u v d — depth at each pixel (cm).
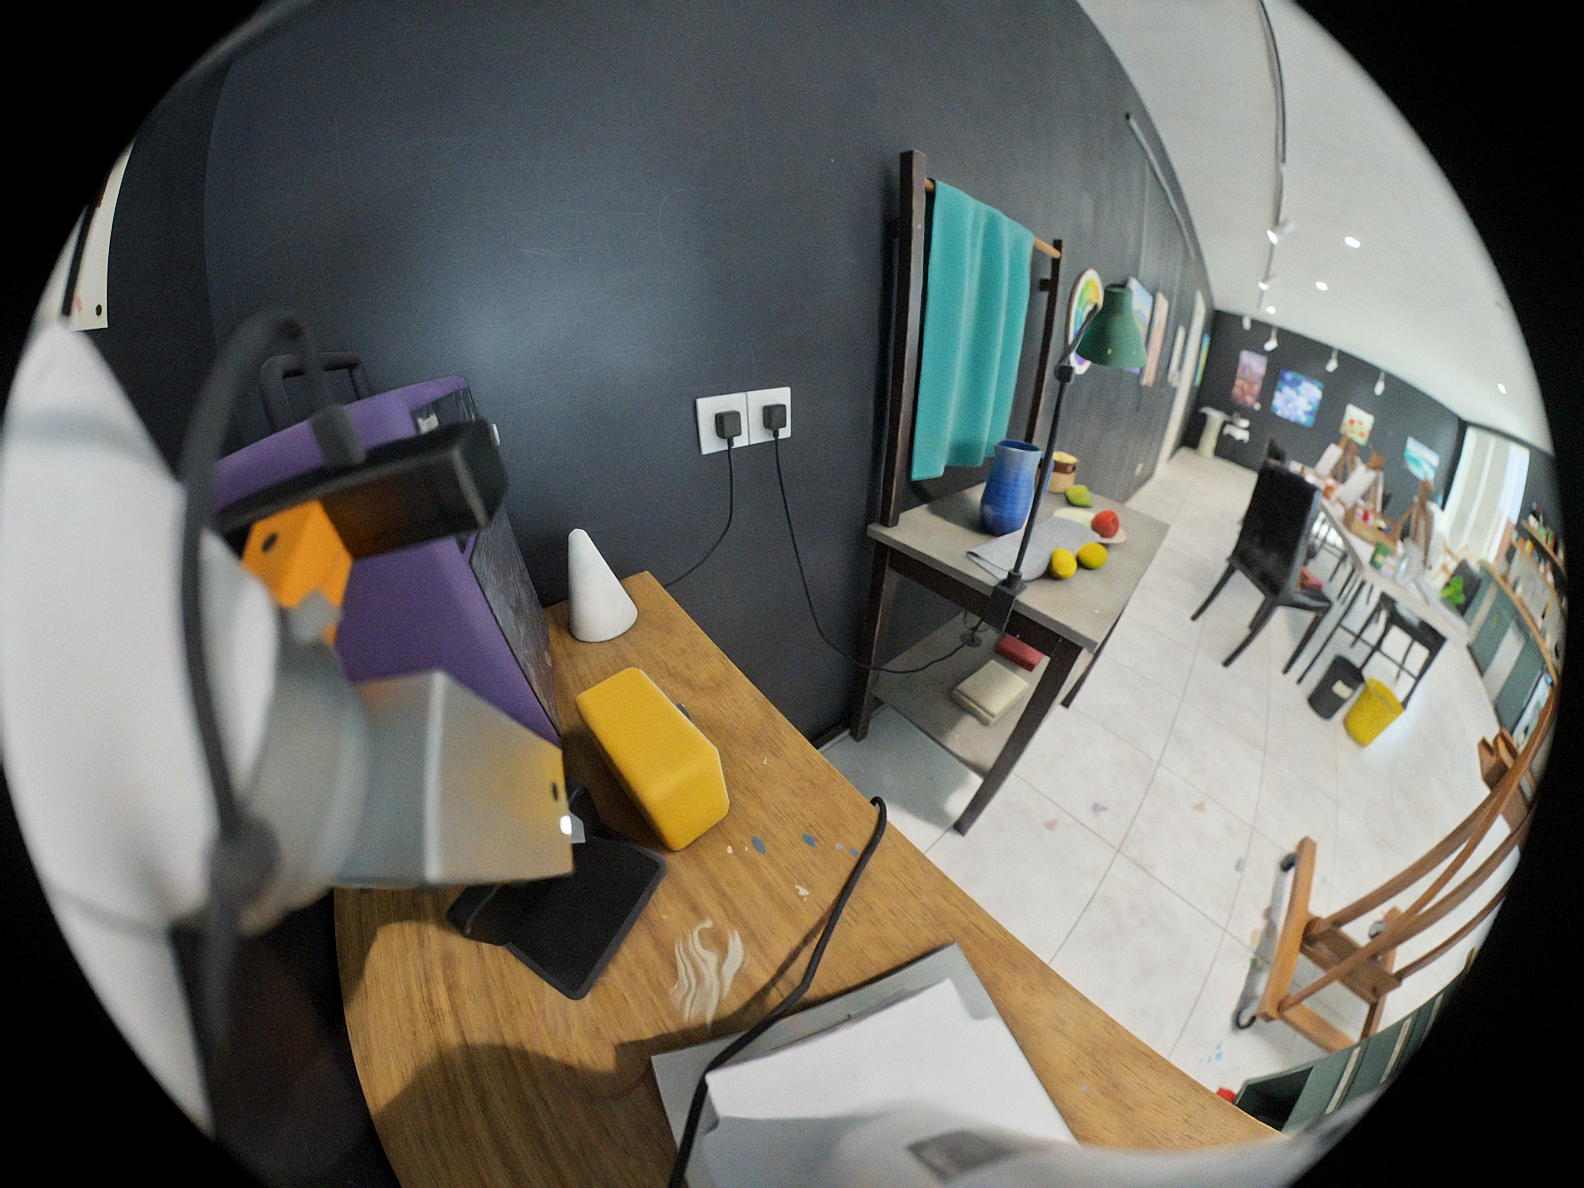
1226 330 433.7
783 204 48.3
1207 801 94.8
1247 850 76.4
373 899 19.5
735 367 57.9
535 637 34.7
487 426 10.8
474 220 30.0
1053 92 59.4
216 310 16.1
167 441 12.6
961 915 21.4
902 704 110.9
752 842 26.6
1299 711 112.3
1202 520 288.4
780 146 42.9
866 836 26.6
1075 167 79.0
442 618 20.9
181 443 14.4
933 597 133.0
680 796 22.8
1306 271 151.4
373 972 15.2
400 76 14.8
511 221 32.3
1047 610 63.3
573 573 42.2
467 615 21.6
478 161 26.4
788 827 27.5
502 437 43.9
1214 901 68.6
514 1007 16.2
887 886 23.6
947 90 48.2
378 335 30.0
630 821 27.8
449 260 30.8
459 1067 12.1
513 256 34.6
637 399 51.9
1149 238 135.0
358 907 18.7
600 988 18.1
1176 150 109.4
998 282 70.8
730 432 59.1
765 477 70.9
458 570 20.5
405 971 16.1
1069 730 128.7
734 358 57.1
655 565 65.8
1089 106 68.6
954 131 54.5
